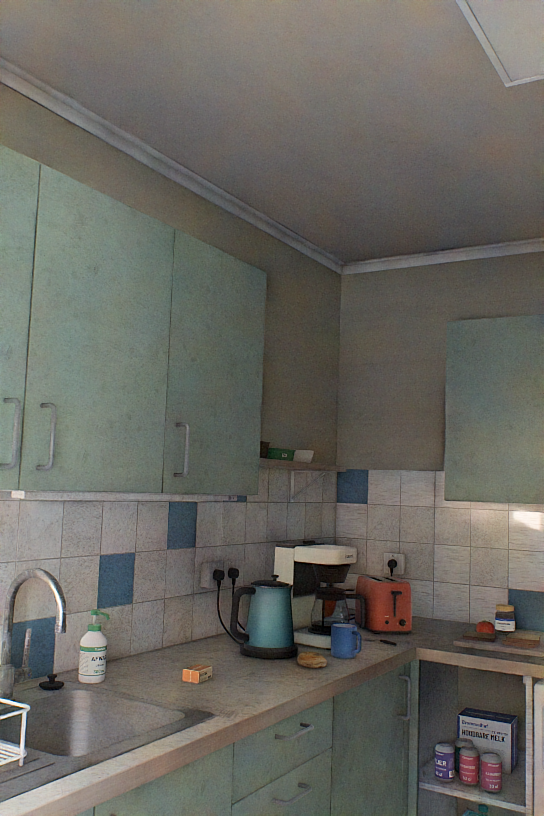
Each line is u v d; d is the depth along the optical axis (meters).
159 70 1.993
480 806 2.858
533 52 1.792
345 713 2.258
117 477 1.823
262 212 2.994
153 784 1.533
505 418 2.856
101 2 1.719
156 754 1.513
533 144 2.333
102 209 1.798
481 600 3.170
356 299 3.609
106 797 1.380
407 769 2.651
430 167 2.525
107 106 2.195
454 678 3.148
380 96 2.083
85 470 1.735
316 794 2.100
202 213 2.730
